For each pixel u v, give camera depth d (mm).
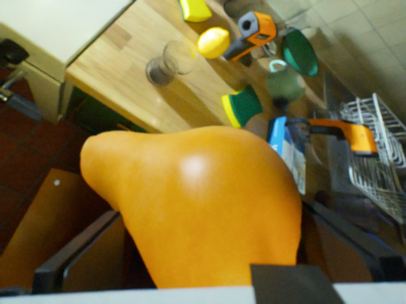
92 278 57
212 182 61
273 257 55
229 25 528
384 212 648
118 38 330
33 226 788
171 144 83
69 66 296
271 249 55
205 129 86
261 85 511
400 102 821
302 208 73
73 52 280
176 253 55
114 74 304
